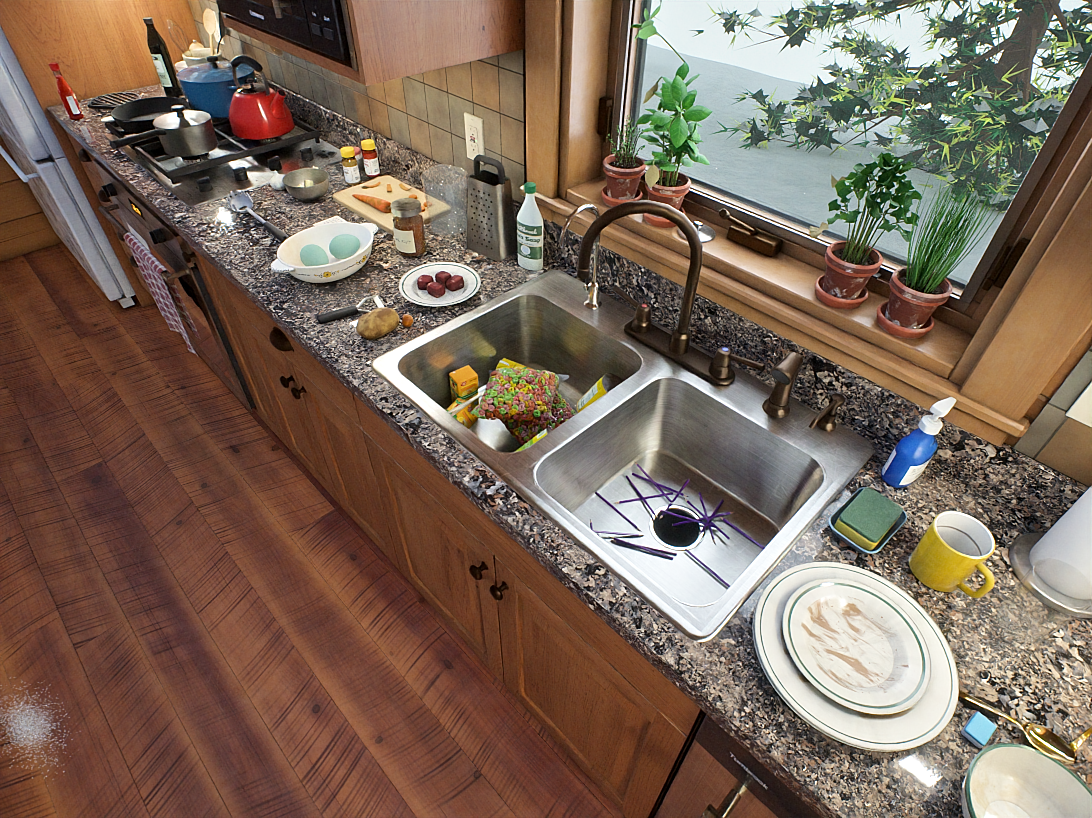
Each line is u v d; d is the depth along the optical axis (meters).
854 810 0.711
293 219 1.715
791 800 0.795
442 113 1.645
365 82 1.130
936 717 0.761
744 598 0.902
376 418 1.300
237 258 1.560
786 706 0.795
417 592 1.907
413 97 1.703
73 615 1.823
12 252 3.252
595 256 1.349
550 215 1.517
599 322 1.389
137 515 2.089
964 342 1.063
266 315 1.541
